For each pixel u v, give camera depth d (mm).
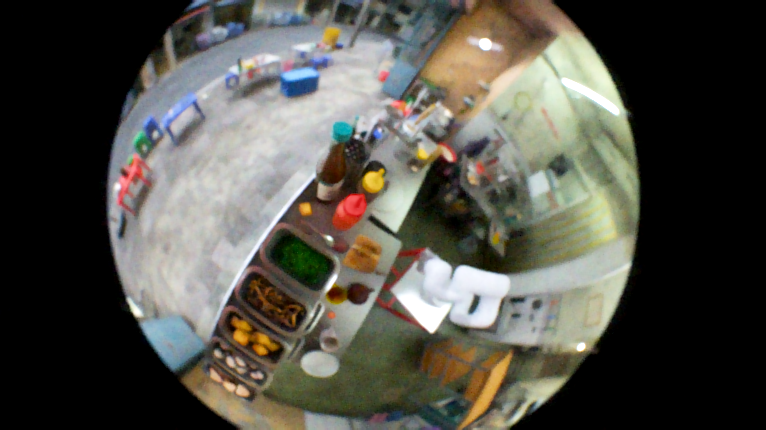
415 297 691
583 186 688
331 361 417
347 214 290
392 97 2912
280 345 192
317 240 368
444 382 643
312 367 365
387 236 813
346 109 2183
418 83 2547
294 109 1814
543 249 1142
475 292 336
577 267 435
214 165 1097
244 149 1327
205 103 1178
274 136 1542
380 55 4488
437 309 702
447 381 652
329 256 306
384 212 869
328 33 2621
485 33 1019
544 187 901
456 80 2108
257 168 1330
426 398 748
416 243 1723
